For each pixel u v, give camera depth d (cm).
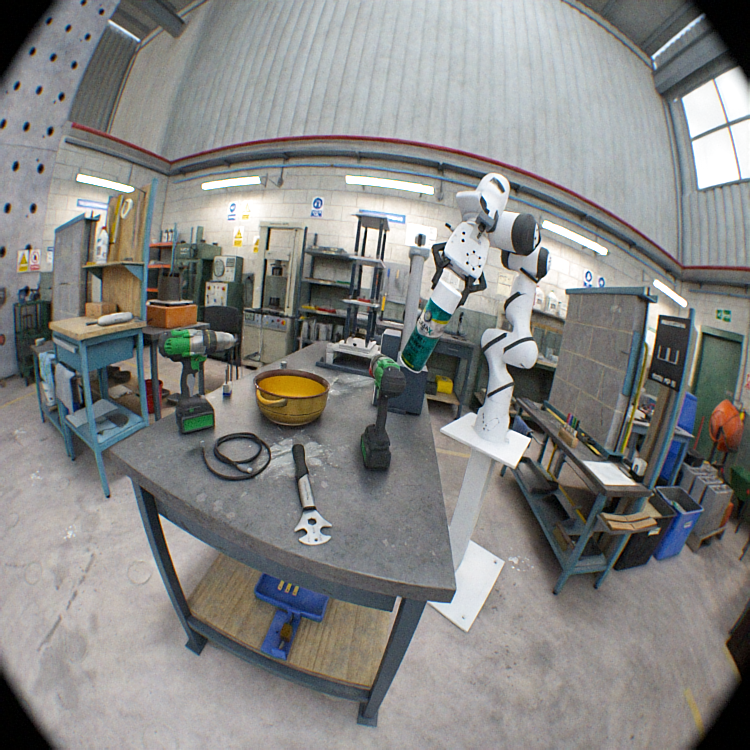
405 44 288.7
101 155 205.5
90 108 268.4
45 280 170.0
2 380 101.1
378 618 78.4
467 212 56.9
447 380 358.7
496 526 157.9
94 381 174.0
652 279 262.4
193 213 381.7
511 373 367.9
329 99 324.0
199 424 61.2
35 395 134.2
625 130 247.5
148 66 315.8
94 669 28.4
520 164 311.6
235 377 330.1
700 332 231.7
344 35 291.3
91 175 201.8
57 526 63.3
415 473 64.3
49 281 178.1
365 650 66.6
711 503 87.3
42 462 85.5
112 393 166.9
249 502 44.6
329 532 42.8
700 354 235.7
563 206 300.2
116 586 64.0
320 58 309.3
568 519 130.2
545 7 209.6
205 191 371.2
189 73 326.1
